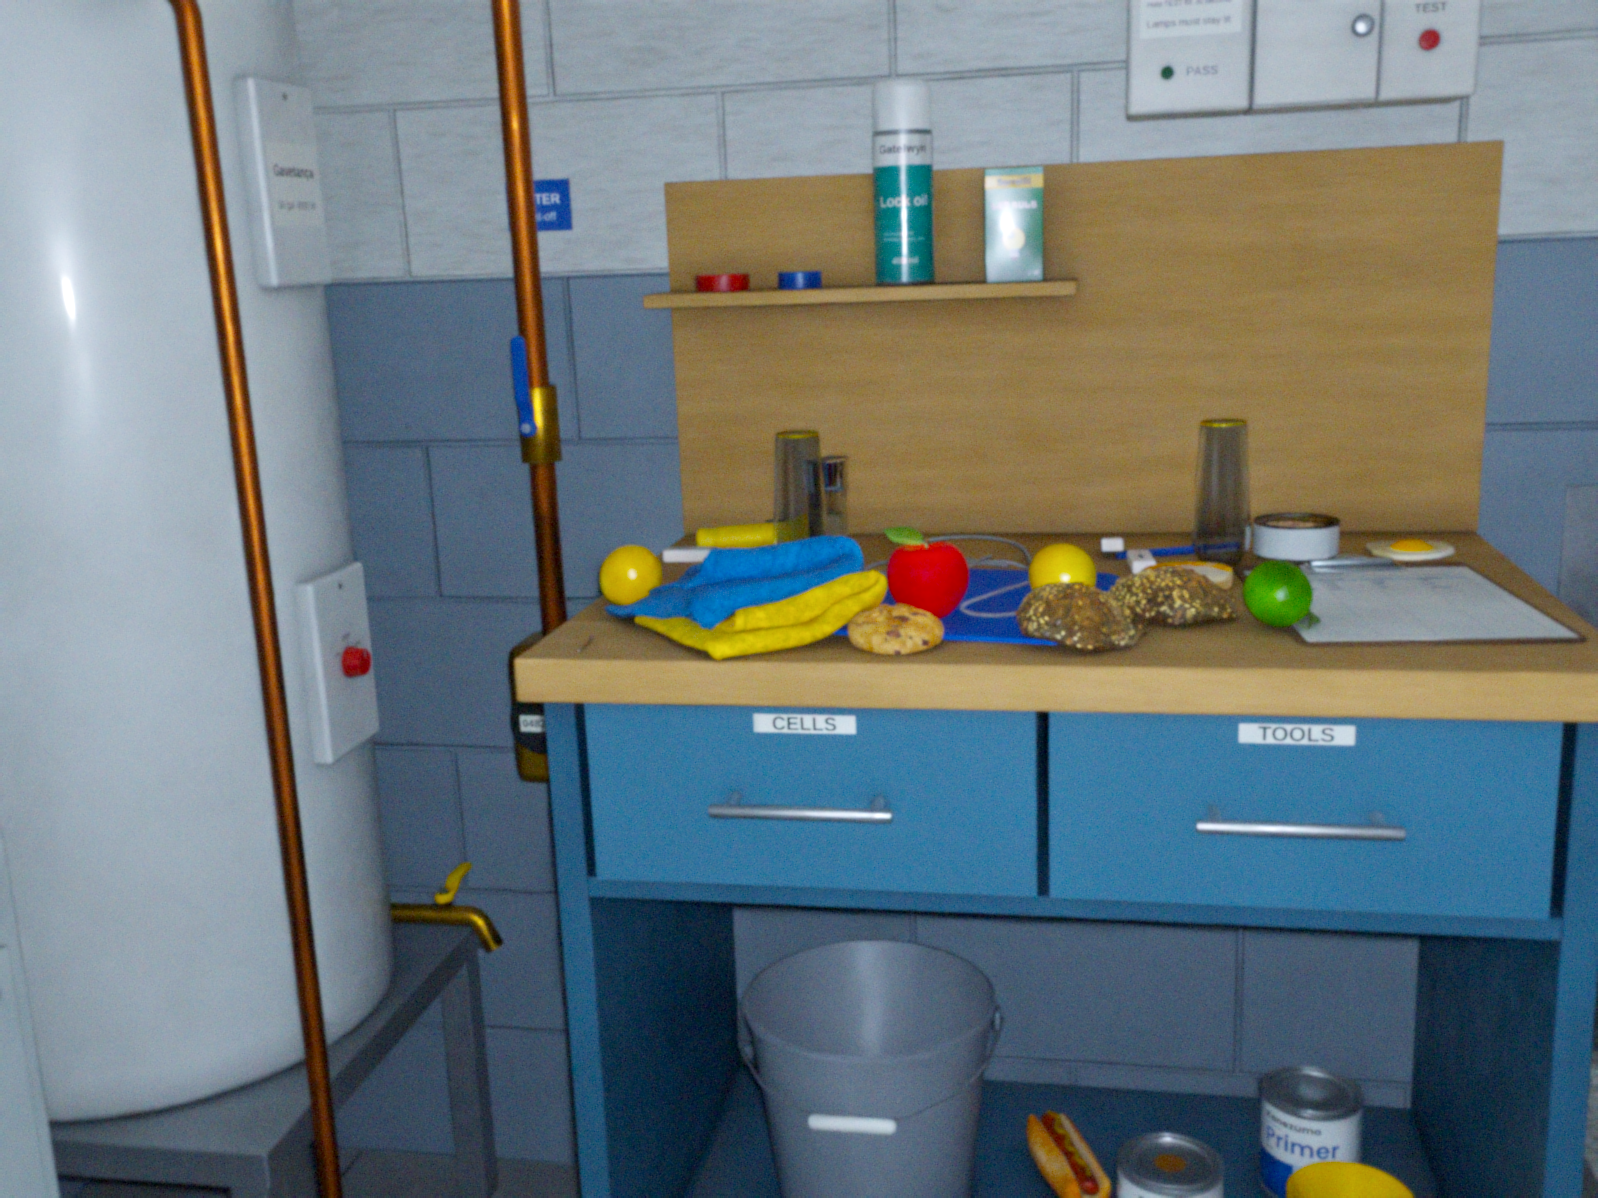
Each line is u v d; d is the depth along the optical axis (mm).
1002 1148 1865
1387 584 1504
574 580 1985
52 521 1464
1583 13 1632
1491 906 1283
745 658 1342
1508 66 1656
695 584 1441
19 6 1373
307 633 1635
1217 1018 1962
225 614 1560
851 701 1320
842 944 1839
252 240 1545
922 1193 1651
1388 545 1665
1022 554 1730
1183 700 1267
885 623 1348
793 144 1809
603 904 1498
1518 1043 1428
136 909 1561
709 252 1840
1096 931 1965
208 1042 1618
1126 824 1324
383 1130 2234
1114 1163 1827
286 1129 1571
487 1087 2103
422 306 1937
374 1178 2180
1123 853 1330
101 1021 1575
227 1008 1623
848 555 1448
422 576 2023
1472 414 1726
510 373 1936
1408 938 1893
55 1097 1589
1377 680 1235
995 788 1338
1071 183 1747
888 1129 1584
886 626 1343
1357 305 1722
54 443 1450
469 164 1885
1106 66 1727
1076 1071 2014
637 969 1610
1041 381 1803
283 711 1476
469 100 1867
